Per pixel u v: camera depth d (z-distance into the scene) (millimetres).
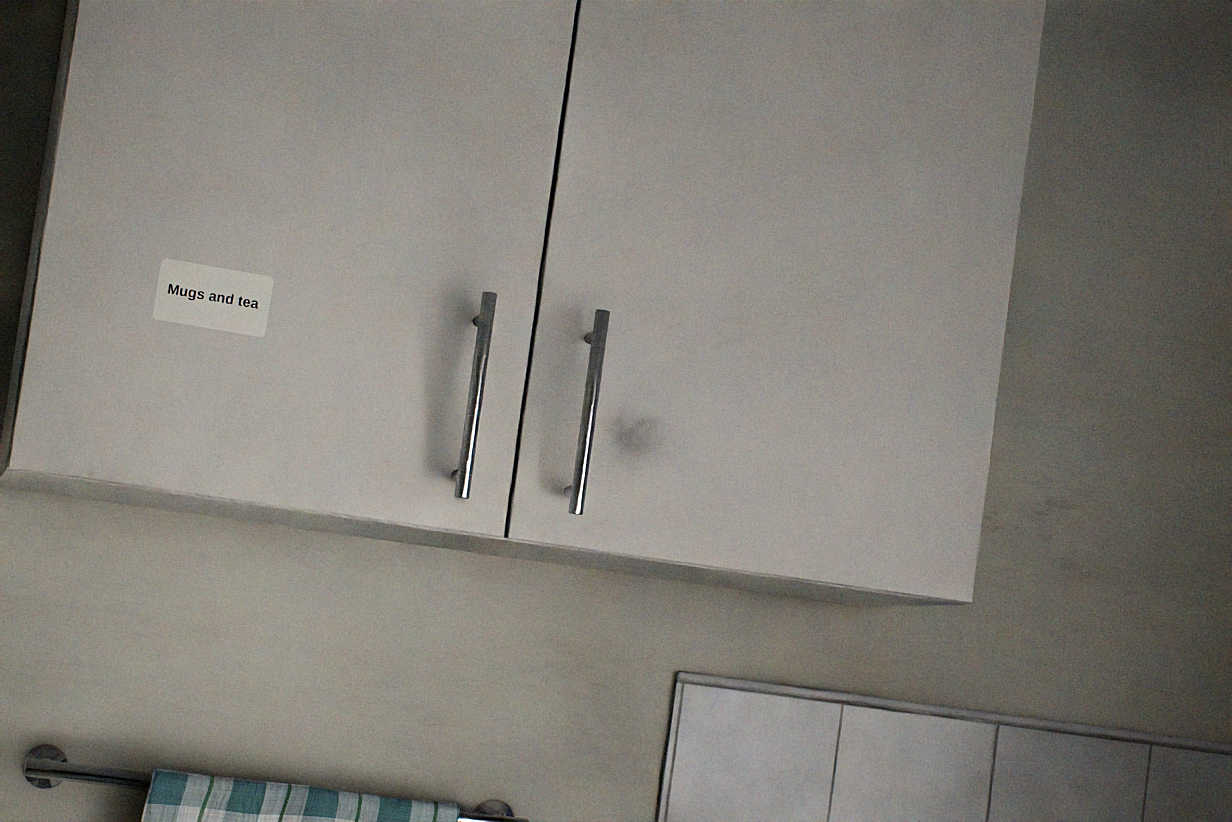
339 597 2884
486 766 2903
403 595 2897
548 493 2615
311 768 2869
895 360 2687
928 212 2702
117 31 2563
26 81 2853
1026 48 2730
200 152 2571
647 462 2635
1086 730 3019
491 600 2914
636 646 2940
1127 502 3054
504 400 2612
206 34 2578
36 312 2535
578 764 2922
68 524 2836
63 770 2755
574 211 2635
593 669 2930
